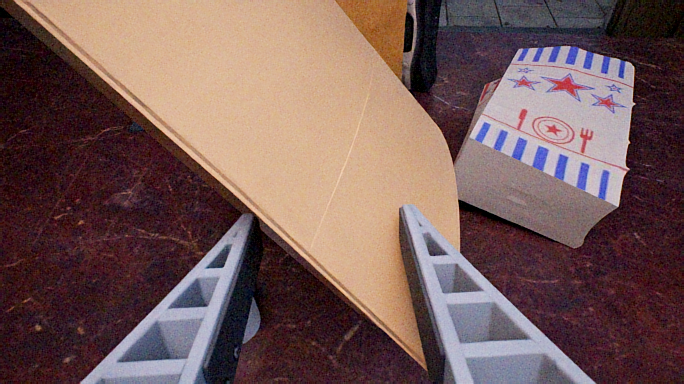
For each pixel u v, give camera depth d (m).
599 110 0.516
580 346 0.411
